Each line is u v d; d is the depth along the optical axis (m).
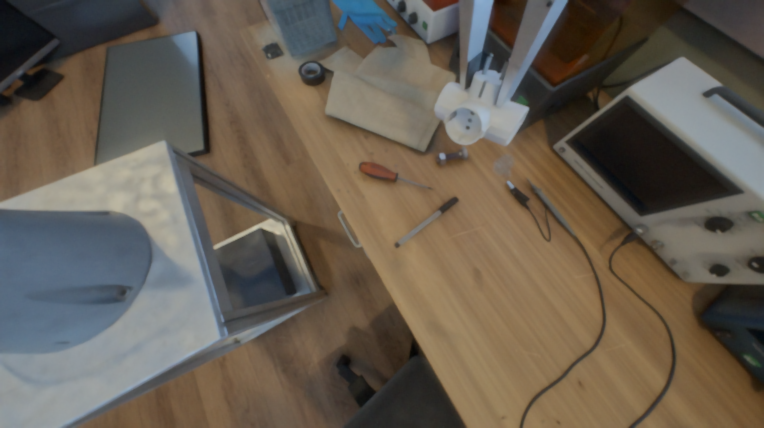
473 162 0.432
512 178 0.423
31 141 1.275
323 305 1.023
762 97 0.346
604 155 0.363
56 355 0.345
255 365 0.942
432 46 0.535
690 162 0.283
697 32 0.367
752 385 0.320
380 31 0.548
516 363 0.324
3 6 1.211
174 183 0.443
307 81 0.475
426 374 0.545
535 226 0.392
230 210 1.163
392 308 1.024
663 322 0.345
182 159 0.501
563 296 0.355
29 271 0.277
